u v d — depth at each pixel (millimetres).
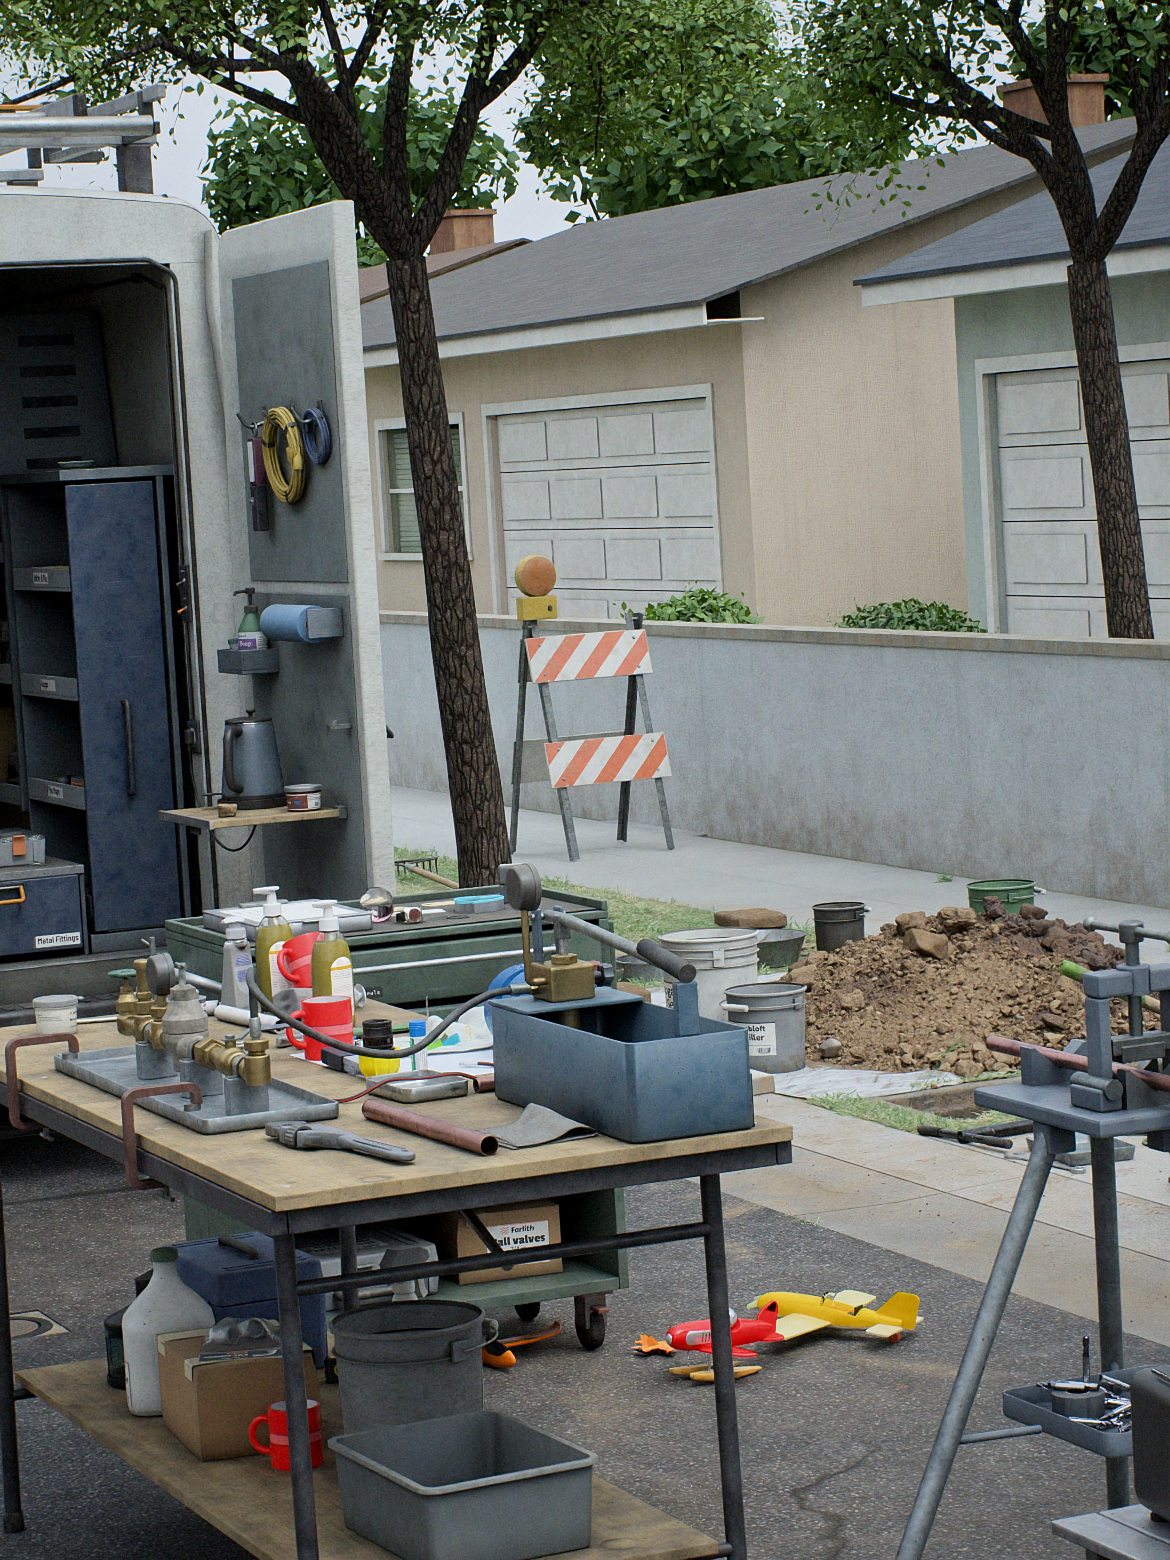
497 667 20059
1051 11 19609
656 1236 5396
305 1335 6554
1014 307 26455
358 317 9132
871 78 20288
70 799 10285
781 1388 7354
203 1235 7690
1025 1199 5225
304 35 13373
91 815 10155
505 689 19985
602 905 7647
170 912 10258
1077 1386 5348
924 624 17045
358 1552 5447
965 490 27293
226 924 7569
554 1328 7810
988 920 12046
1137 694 14356
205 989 7379
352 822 9312
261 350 9624
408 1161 5211
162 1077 6035
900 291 26840
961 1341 7651
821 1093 10630
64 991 9992
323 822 9503
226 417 9929
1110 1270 5499
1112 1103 5140
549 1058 5475
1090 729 14685
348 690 9259
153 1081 6007
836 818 16682
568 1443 5474
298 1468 5186
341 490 9186
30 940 10089
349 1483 5531
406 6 13801
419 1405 5773
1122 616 20401
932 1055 10910
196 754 10144
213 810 9497
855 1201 9136
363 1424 5802
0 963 10087
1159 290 24770
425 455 14294
